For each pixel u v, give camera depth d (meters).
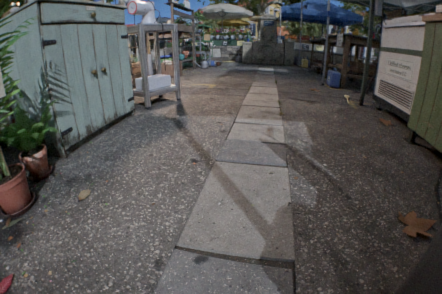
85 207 0.739
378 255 0.525
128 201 0.781
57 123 0.989
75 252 0.554
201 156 1.091
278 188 0.853
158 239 0.626
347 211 0.708
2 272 0.433
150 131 1.403
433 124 0.954
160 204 0.771
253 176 0.933
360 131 1.399
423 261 0.285
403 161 1.010
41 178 0.880
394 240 0.562
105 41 1.242
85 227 0.650
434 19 0.804
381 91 1.792
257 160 1.052
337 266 0.516
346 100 2.245
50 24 0.823
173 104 1.995
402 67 1.394
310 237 0.620
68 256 0.537
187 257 0.574
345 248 0.567
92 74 1.189
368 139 1.275
